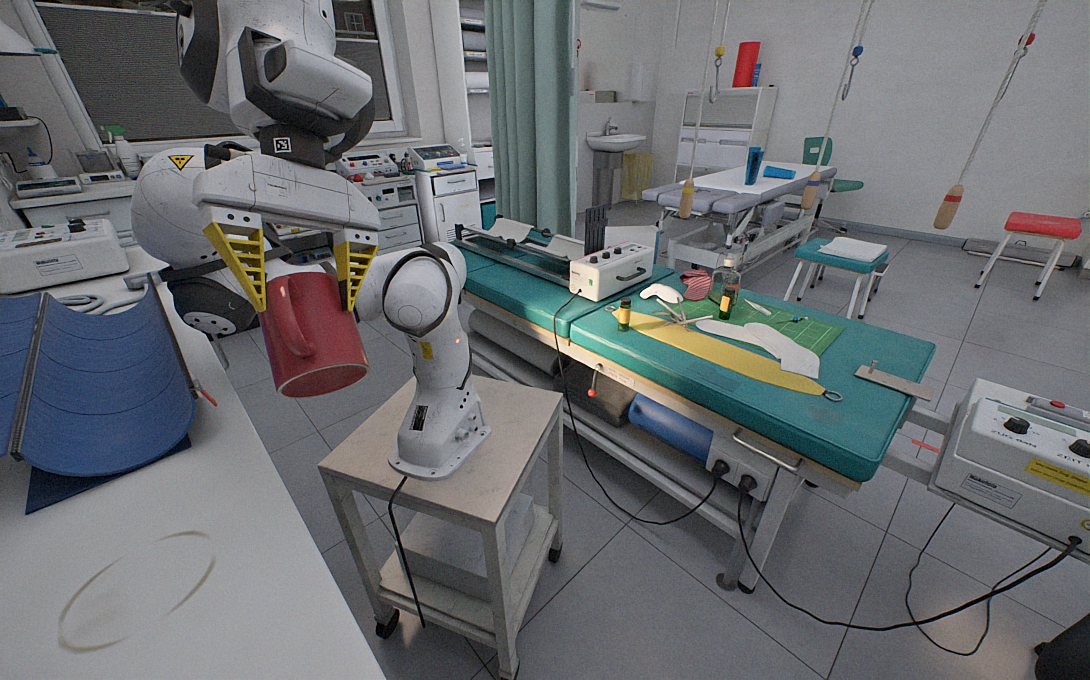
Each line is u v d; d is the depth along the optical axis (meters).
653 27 4.988
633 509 1.485
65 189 1.935
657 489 1.558
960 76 3.527
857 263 2.341
